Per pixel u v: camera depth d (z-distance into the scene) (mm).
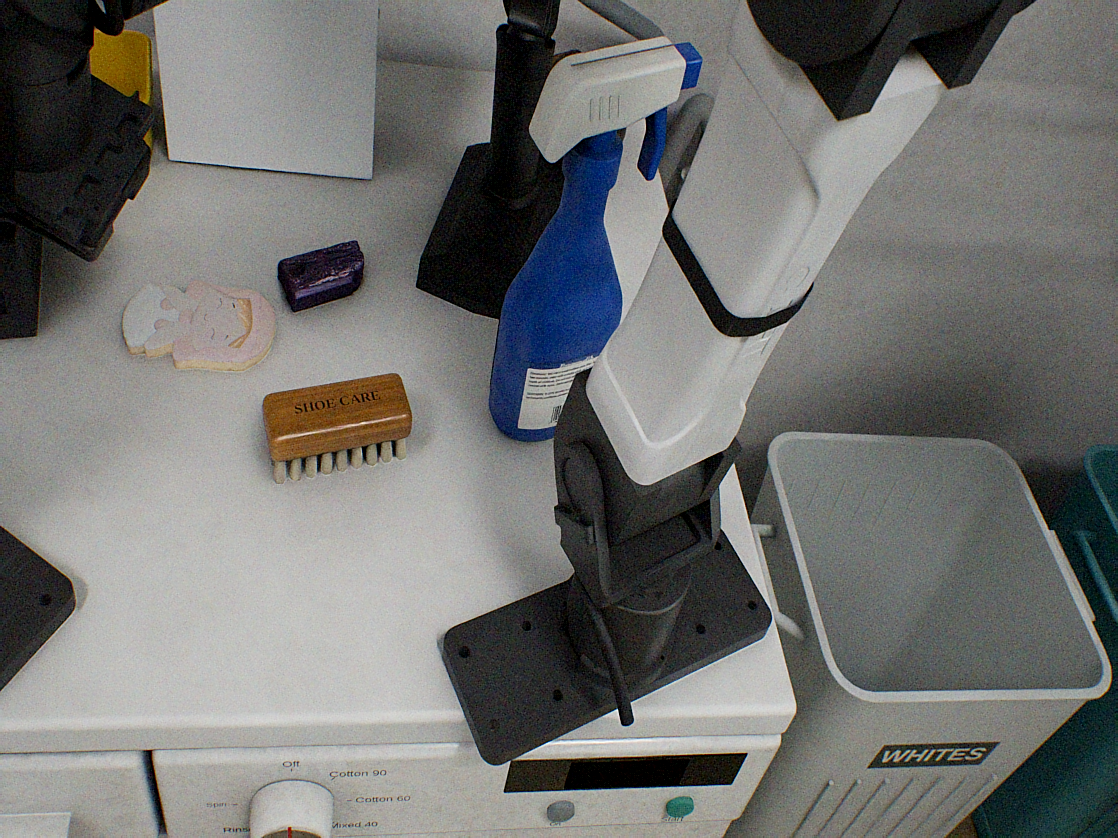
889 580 1435
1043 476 1500
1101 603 1268
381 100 870
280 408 602
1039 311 1279
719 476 507
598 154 552
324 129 765
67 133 495
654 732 581
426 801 597
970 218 1169
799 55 302
